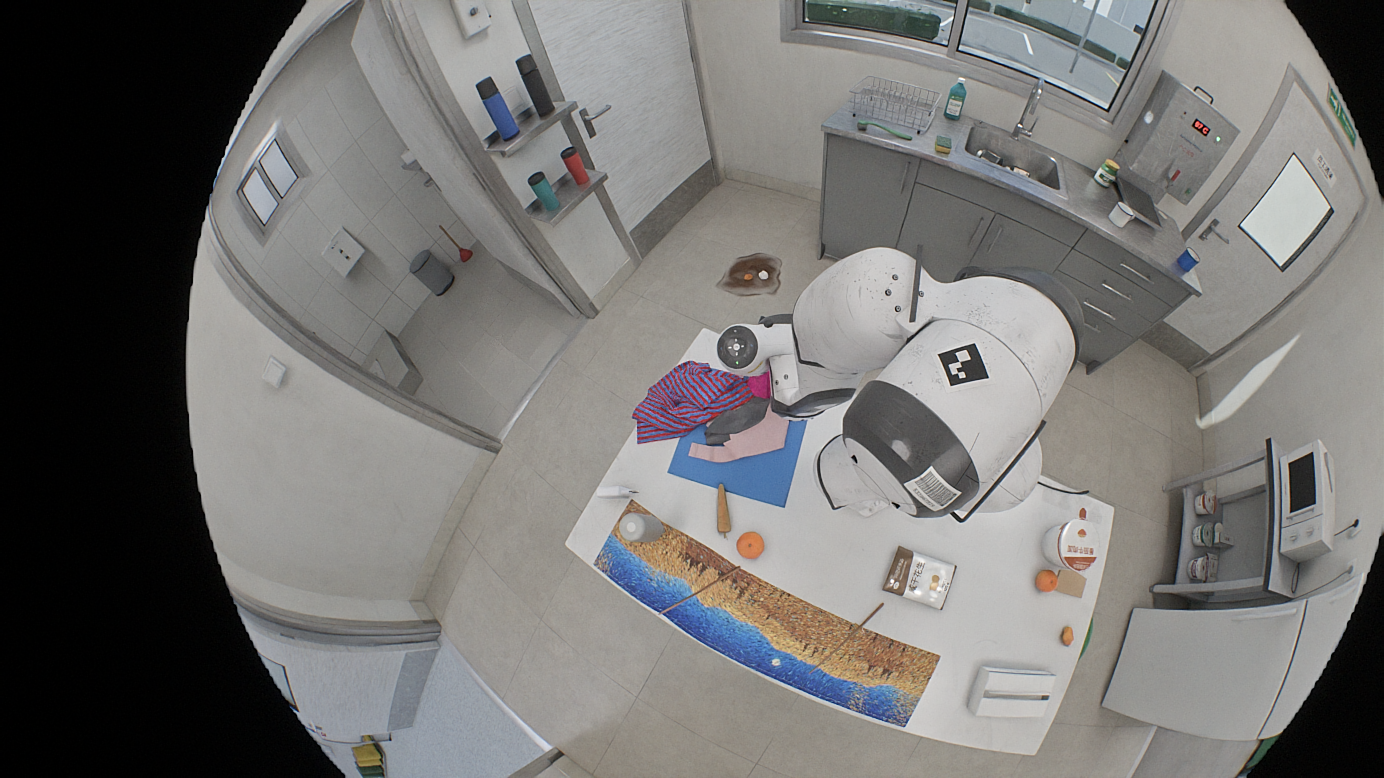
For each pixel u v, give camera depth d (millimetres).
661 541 762
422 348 1911
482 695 927
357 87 772
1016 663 595
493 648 1074
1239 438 1157
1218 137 616
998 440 178
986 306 209
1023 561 716
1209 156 703
